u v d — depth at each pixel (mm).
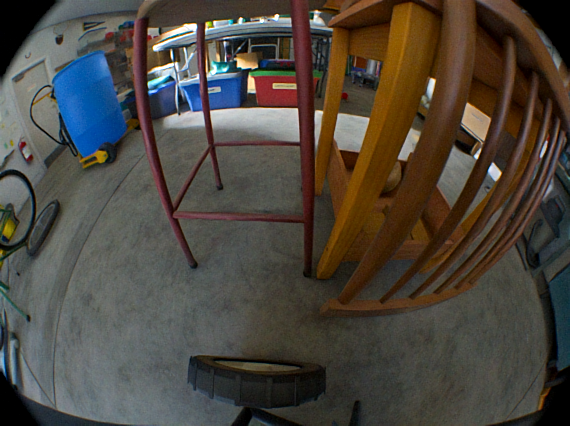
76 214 616
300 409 291
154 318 401
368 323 429
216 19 210
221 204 672
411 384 301
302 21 119
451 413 190
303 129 225
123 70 2115
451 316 410
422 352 357
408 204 134
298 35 134
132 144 1065
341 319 440
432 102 86
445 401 230
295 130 1075
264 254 554
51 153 1168
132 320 382
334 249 368
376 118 169
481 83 171
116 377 252
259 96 1286
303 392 177
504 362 219
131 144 1068
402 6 59
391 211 154
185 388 296
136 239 557
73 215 610
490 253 197
